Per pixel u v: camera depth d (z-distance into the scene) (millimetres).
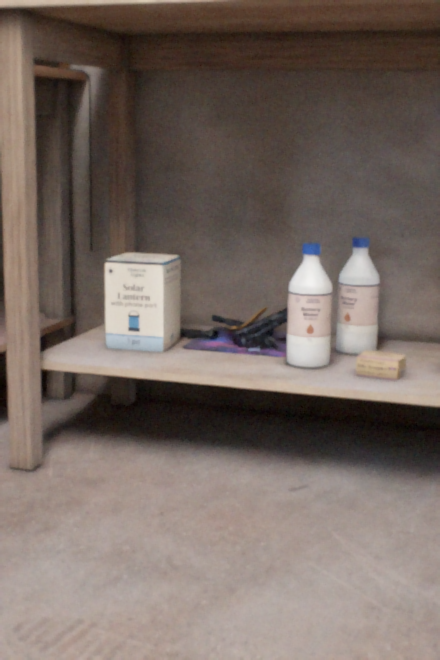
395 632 1336
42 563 1530
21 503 1769
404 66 2061
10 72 1789
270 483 1886
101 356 2017
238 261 2321
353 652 1285
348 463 2005
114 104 2255
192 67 2197
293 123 2222
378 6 1652
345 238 2234
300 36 2114
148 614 1375
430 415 2251
